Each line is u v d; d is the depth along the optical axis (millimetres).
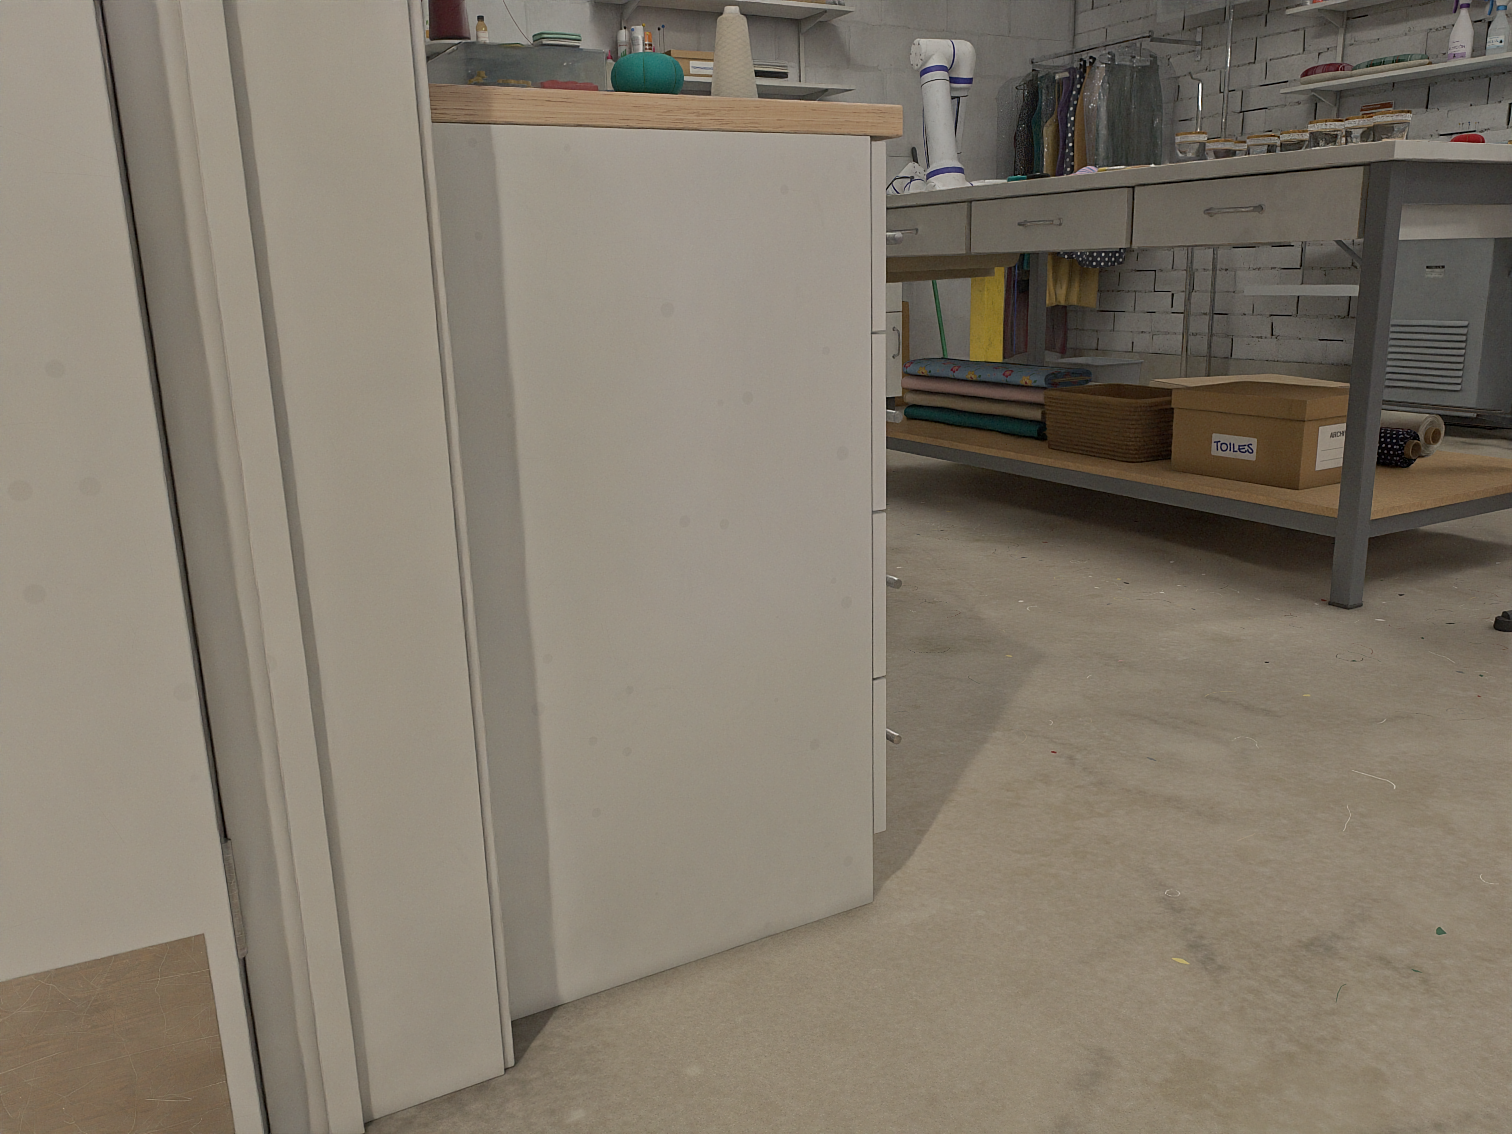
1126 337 6526
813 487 1225
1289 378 4389
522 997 1180
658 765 1202
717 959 1275
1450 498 2548
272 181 858
